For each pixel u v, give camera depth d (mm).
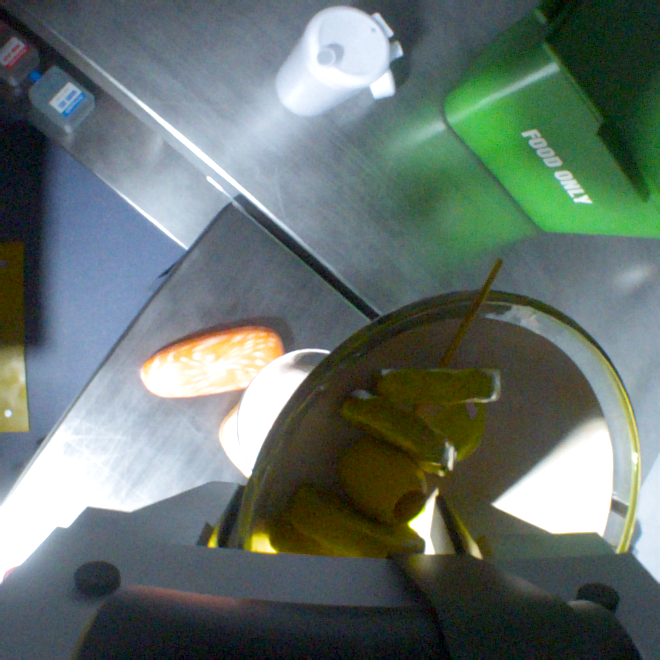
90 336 1259
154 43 435
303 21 486
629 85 391
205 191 1146
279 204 493
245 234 472
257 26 469
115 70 425
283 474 116
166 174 1110
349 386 121
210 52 456
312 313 501
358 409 108
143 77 435
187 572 68
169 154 1108
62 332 1232
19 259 1167
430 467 112
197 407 467
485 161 565
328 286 505
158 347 450
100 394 434
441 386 105
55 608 55
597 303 662
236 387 455
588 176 463
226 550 74
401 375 107
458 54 556
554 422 139
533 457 137
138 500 452
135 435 448
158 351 451
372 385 118
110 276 1268
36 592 58
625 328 689
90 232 1240
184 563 70
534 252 613
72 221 1220
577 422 142
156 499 458
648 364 717
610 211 483
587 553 84
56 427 424
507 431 134
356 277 528
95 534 74
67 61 1001
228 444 449
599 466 145
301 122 495
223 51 460
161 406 455
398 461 105
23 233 1176
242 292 475
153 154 1095
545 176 512
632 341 697
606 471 145
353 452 111
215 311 467
